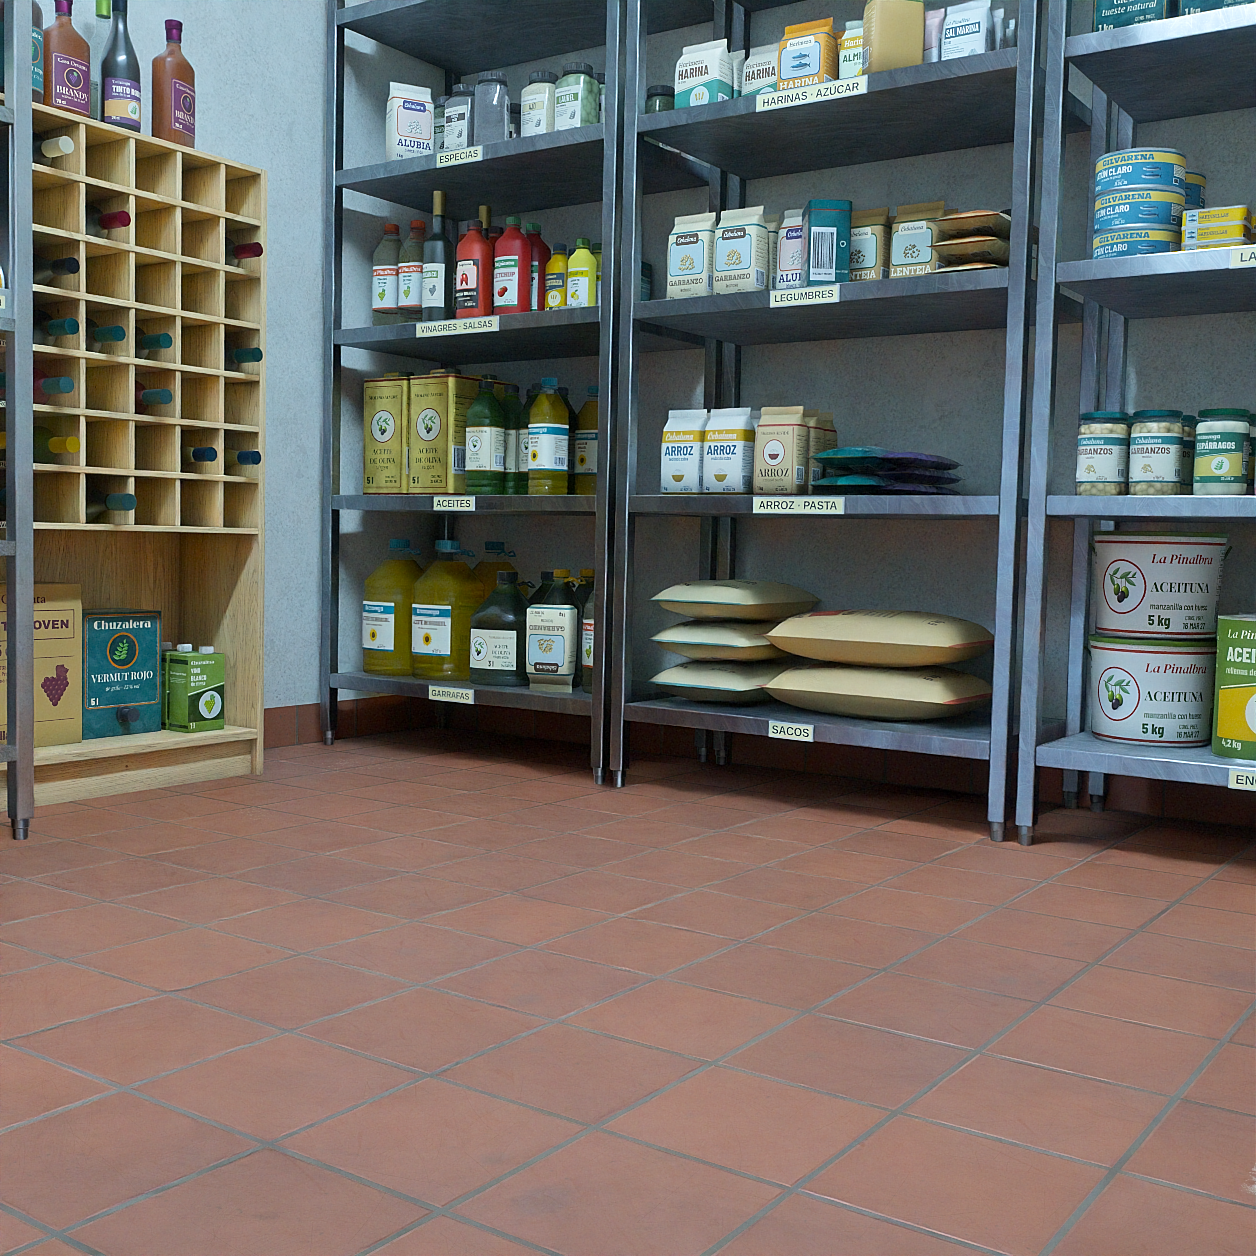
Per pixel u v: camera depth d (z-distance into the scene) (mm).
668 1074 1400
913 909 2064
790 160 3123
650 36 3451
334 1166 1179
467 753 3458
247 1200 1115
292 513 3476
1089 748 2494
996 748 2548
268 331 3384
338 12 3415
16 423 2329
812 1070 1420
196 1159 1186
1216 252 2307
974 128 2853
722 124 2867
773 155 3086
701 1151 1225
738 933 1914
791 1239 1073
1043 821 2761
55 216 2703
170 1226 1070
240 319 3051
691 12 3287
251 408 3042
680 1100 1336
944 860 2394
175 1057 1415
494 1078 1379
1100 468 2499
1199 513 2337
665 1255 1045
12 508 2342
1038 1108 1337
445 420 3371
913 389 3098
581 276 3230
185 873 2177
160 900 2014
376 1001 1599
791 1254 1050
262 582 3060
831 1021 1568
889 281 2633
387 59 3652
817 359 3227
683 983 1691
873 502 2668
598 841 2480
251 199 3017
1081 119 2781
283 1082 1357
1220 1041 1533
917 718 2754
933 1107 1333
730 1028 1538
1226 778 2329
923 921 1999
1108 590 2574
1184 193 2482
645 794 2953
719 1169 1190
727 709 2953
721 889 2156
